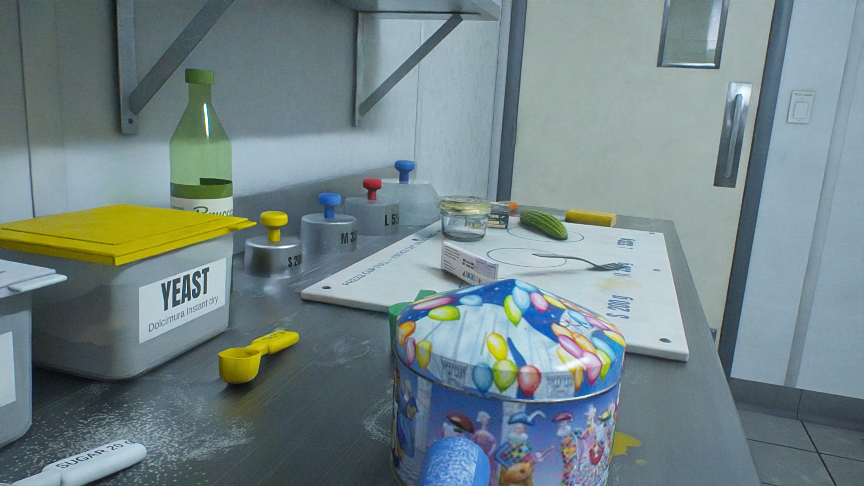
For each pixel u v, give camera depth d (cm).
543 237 119.2
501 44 262.6
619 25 247.5
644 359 64.8
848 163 231.6
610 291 85.0
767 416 252.6
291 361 59.2
